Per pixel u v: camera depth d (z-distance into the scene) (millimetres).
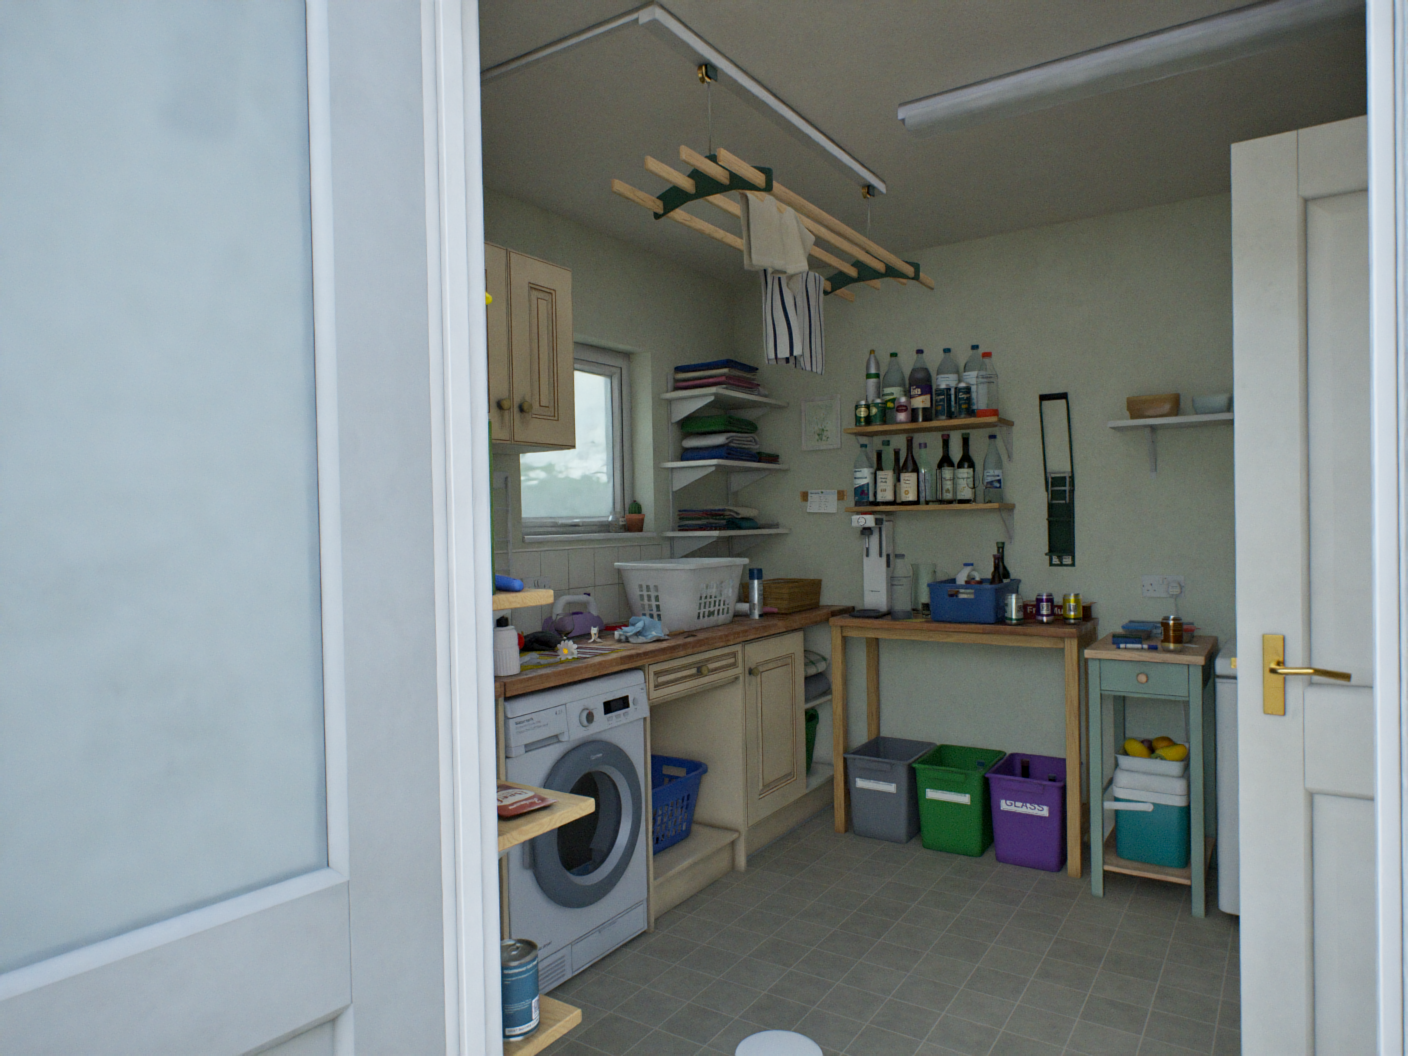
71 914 706
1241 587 1720
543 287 2898
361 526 875
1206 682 3170
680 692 3044
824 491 4228
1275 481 1686
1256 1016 1722
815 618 3828
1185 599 3425
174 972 742
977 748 3802
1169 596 3446
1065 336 3639
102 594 724
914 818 3704
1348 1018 1647
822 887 3231
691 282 4179
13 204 680
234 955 779
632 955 2752
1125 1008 2403
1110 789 3586
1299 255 1658
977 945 2772
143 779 746
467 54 1059
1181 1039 2257
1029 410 3723
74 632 709
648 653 2847
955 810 3507
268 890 811
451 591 1025
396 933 902
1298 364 1662
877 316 4076
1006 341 3767
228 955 775
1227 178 3189
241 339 811
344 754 861
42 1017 671
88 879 715
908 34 2195
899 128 2725
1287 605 1680
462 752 1028
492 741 1082
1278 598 1688
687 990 2541
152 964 729
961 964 2657
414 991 918
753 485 4451
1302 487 1664
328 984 846
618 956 2748
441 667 1019
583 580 3531
